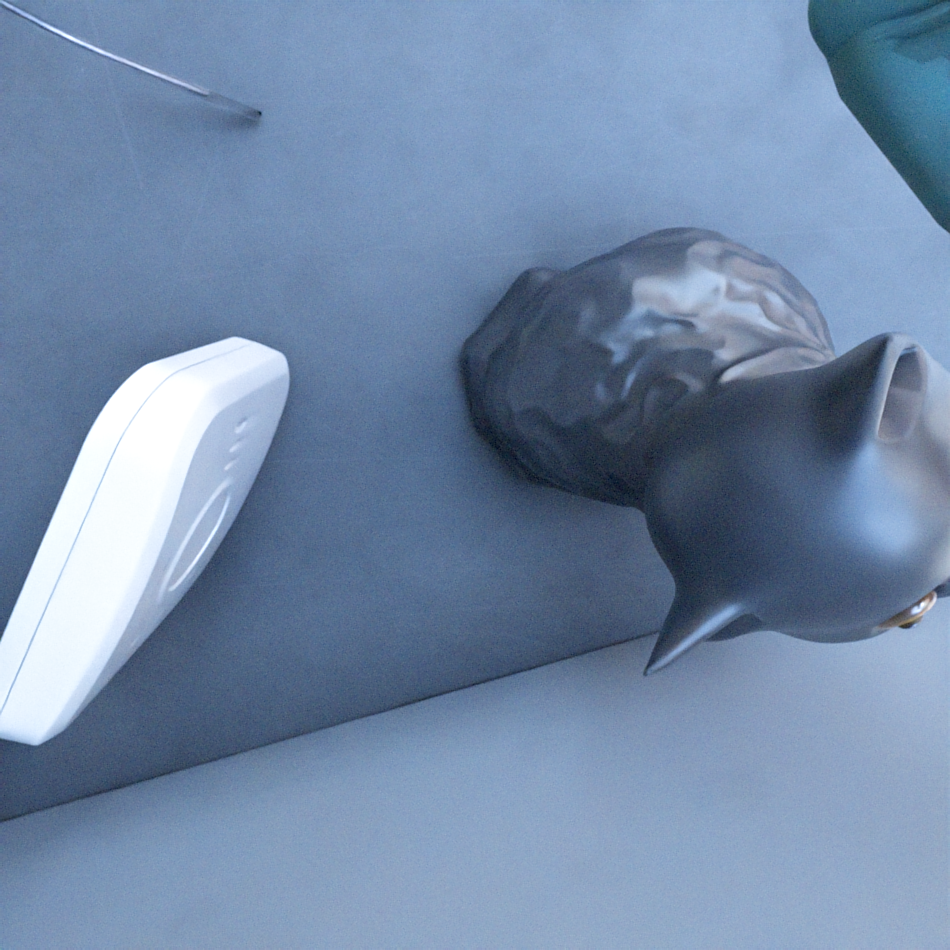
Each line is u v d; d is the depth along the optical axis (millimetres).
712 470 138
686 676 249
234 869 234
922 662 218
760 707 223
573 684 267
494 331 235
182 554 198
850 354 137
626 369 192
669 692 245
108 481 164
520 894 188
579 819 205
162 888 237
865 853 167
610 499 217
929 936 146
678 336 189
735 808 191
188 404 168
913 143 90
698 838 186
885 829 171
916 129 88
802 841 176
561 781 222
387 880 208
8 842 295
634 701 246
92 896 245
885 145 94
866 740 198
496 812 219
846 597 133
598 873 186
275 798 263
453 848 211
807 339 191
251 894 221
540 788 222
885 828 171
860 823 175
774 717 217
